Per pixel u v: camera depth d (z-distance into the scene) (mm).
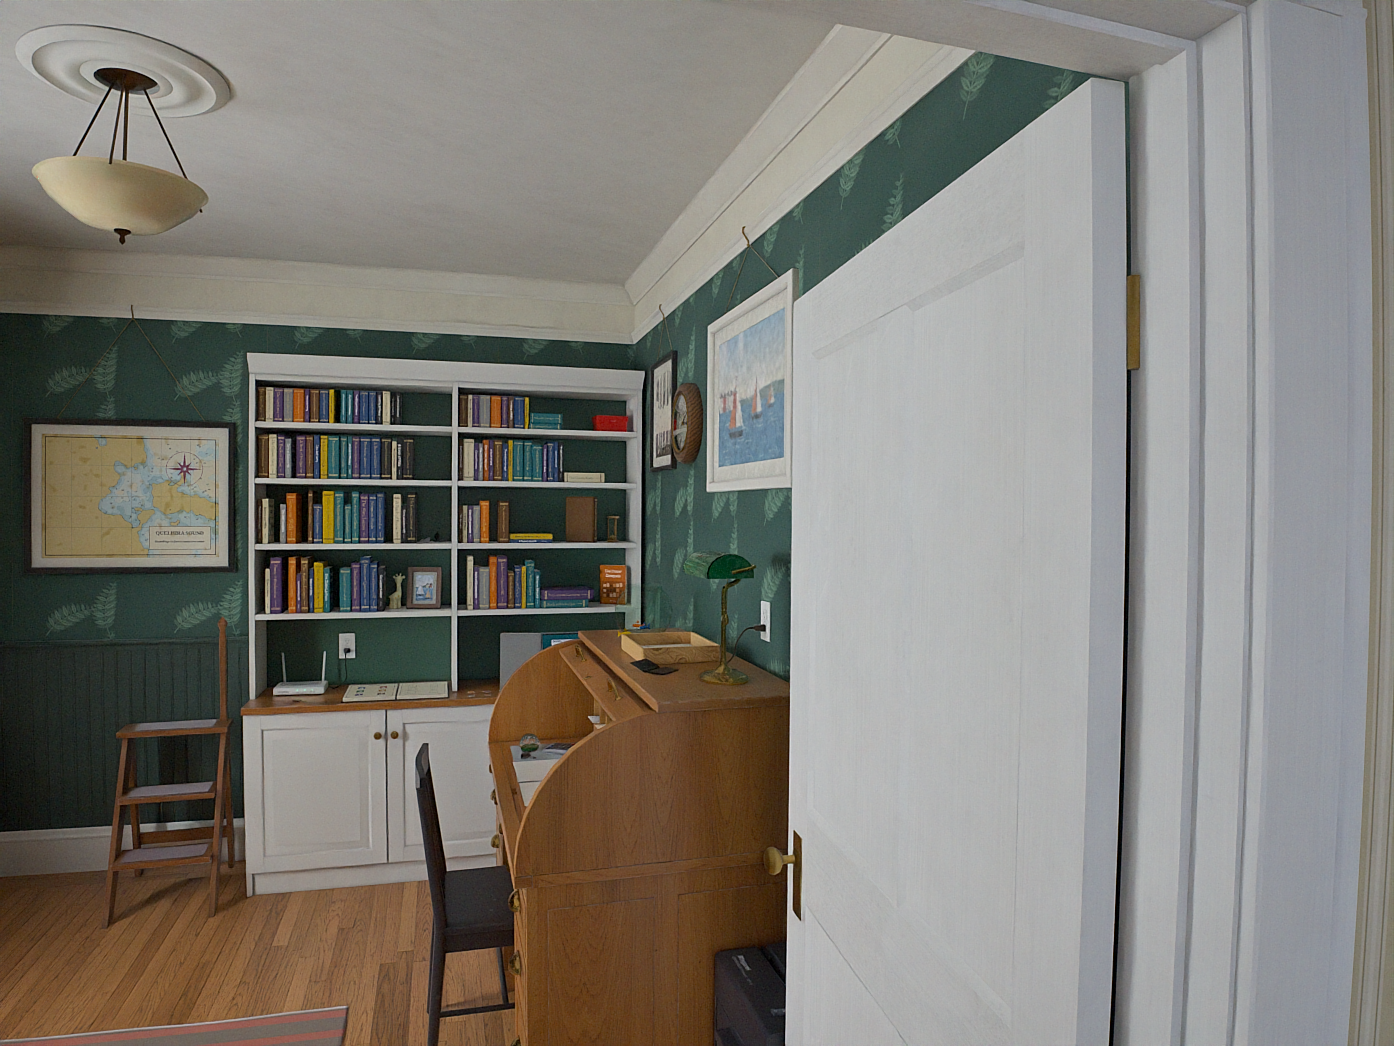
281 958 3011
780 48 2045
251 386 3592
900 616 1239
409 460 3797
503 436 4068
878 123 1869
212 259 3744
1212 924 727
